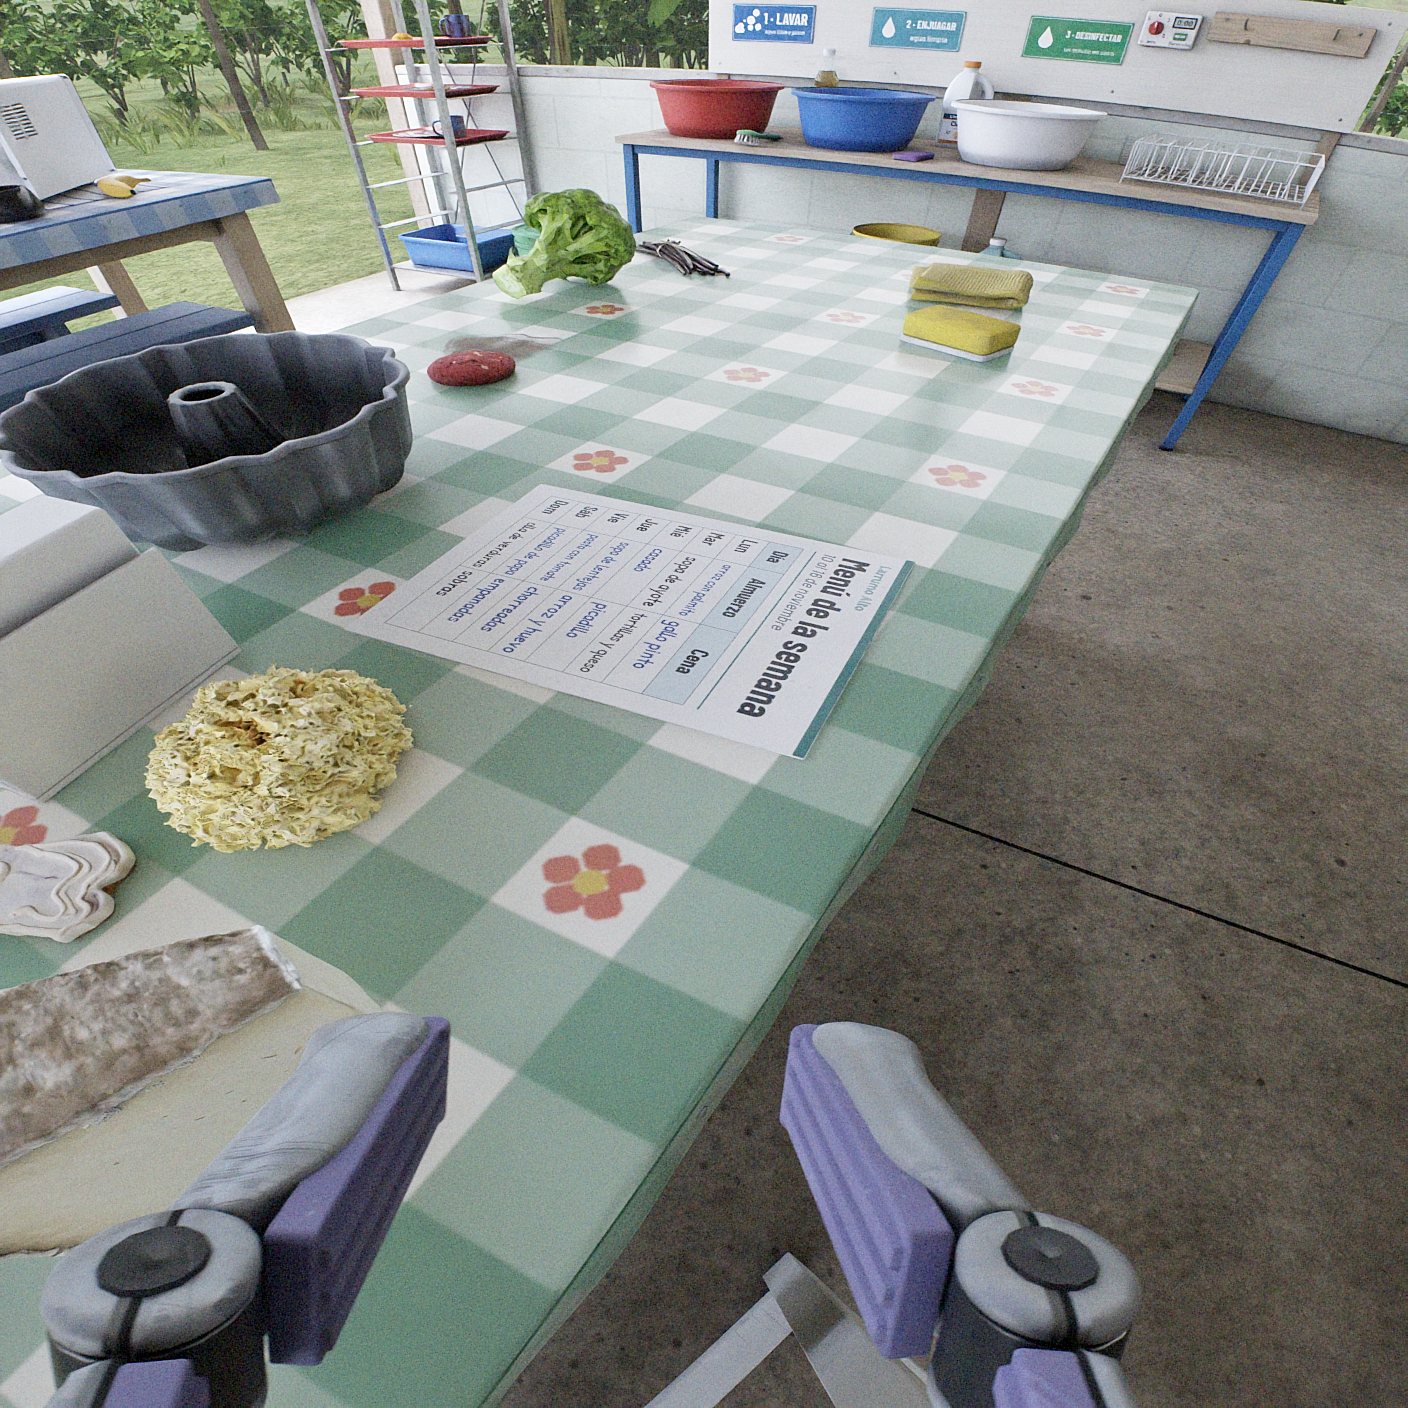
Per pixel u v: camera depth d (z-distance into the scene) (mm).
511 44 2376
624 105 2421
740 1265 752
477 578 480
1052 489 575
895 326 837
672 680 415
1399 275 1870
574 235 864
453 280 3185
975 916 1058
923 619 458
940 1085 891
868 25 1929
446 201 3039
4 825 340
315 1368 200
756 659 428
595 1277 252
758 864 334
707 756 378
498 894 321
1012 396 701
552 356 756
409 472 581
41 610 324
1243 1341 685
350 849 336
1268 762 1267
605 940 307
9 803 350
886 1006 963
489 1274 221
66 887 306
